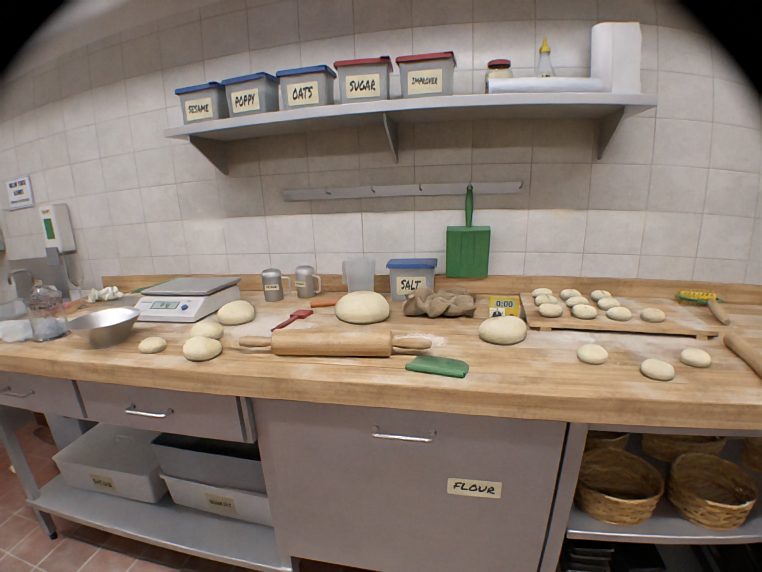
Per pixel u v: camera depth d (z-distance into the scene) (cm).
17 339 115.5
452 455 87.2
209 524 135.2
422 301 127.3
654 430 78.3
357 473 94.8
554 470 83.0
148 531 131.5
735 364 81.9
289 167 148.4
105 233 176.8
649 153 120.5
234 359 96.6
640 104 96.0
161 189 162.8
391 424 87.8
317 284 160.1
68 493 148.5
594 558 97.6
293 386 86.6
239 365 93.0
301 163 146.9
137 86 148.9
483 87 125.1
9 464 199.5
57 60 151.2
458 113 116.8
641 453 115.3
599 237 133.5
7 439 132.9
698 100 110.7
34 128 165.6
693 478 101.8
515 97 102.7
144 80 147.5
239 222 160.6
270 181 151.9
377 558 103.7
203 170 156.0
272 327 119.2
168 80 145.6
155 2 135.1
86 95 154.6
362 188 144.4
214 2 131.6
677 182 121.4
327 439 93.2
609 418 73.5
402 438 83.9
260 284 165.7
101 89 152.3
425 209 143.3
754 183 114.5
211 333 107.6
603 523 91.5
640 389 74.1
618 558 102.9
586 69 116.2
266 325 121.2
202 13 133.9
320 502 100.8
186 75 143.6
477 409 78.9
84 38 145.3
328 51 130.9
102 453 150.8
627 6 105.8
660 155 119.8
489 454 85.1
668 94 112.7
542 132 126.1
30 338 118.0
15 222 187.3
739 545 102.9
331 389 84.7
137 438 160.9
